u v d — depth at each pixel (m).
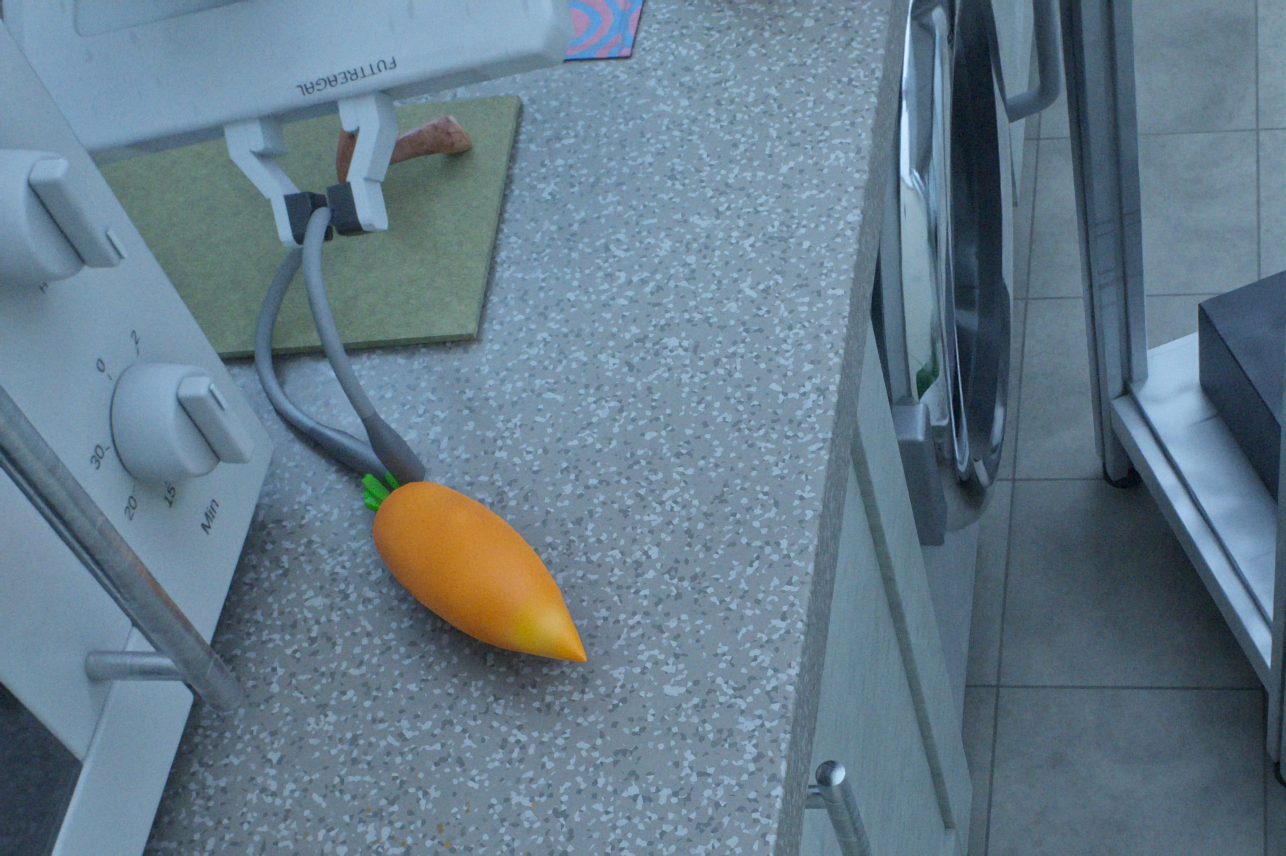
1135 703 1.686
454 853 0.662
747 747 0.667
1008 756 1.677
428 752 0.687
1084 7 1.345
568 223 0.822
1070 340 1.921
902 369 1.239
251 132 0.707
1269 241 1.951
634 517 0.730
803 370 0.757
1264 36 2.114
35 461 0.530
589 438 0.755
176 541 0.684
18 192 0.559
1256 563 1.568
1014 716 1.698
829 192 0.808
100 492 0.637
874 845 1.112
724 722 0.674
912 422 1.248
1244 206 1.982
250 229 0.845
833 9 0.871
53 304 0.611
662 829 0.655
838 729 1.005
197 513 0.698
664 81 0.862
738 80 0.855
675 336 0.777
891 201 1.203
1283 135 2.028
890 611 1.164
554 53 0.699
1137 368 1.675
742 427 0.746
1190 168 2.023
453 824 0.669
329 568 0.740
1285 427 1.256
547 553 0.727
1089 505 1.809
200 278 0.833
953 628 1.608
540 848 0.658
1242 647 1.577
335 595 0.732
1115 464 1.773
